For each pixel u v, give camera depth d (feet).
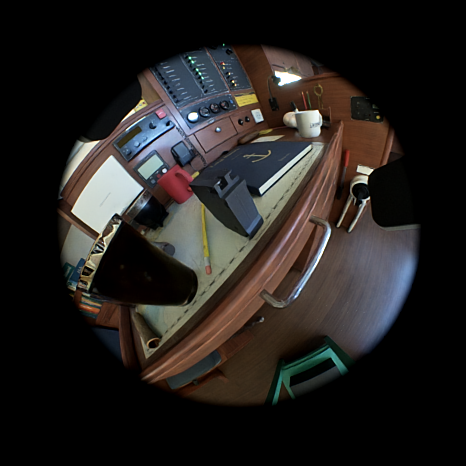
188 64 0.507
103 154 0.554
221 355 0.986
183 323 0.331
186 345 0.203
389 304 0.815
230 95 1.125
